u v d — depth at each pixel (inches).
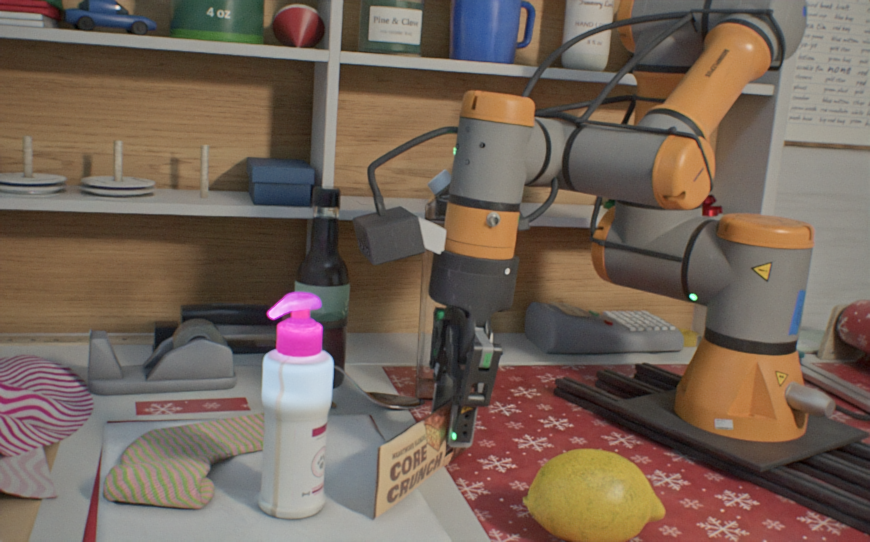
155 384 38.79
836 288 57.39
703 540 29.76
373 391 41.18
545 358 47.96
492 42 44.17
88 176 44.93
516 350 48.98
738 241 35.61
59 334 45.92
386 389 41.56
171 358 38.93
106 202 40.87
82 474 31.13
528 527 29.75
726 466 35.22
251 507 29.66
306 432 28.56
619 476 27.95
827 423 38.29
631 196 31.68
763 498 33.20
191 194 44.74
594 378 45.28
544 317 48.91
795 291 35.63
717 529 30.58
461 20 44.30
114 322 46.68
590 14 45.88
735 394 35.90
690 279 37.27
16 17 38.50
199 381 39.42
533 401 41.41
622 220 39.16
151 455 32.09
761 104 48.78
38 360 40.69
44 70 43.47
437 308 35.45
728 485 34.08
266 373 28.51
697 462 35.97
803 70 53.19
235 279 47.74
